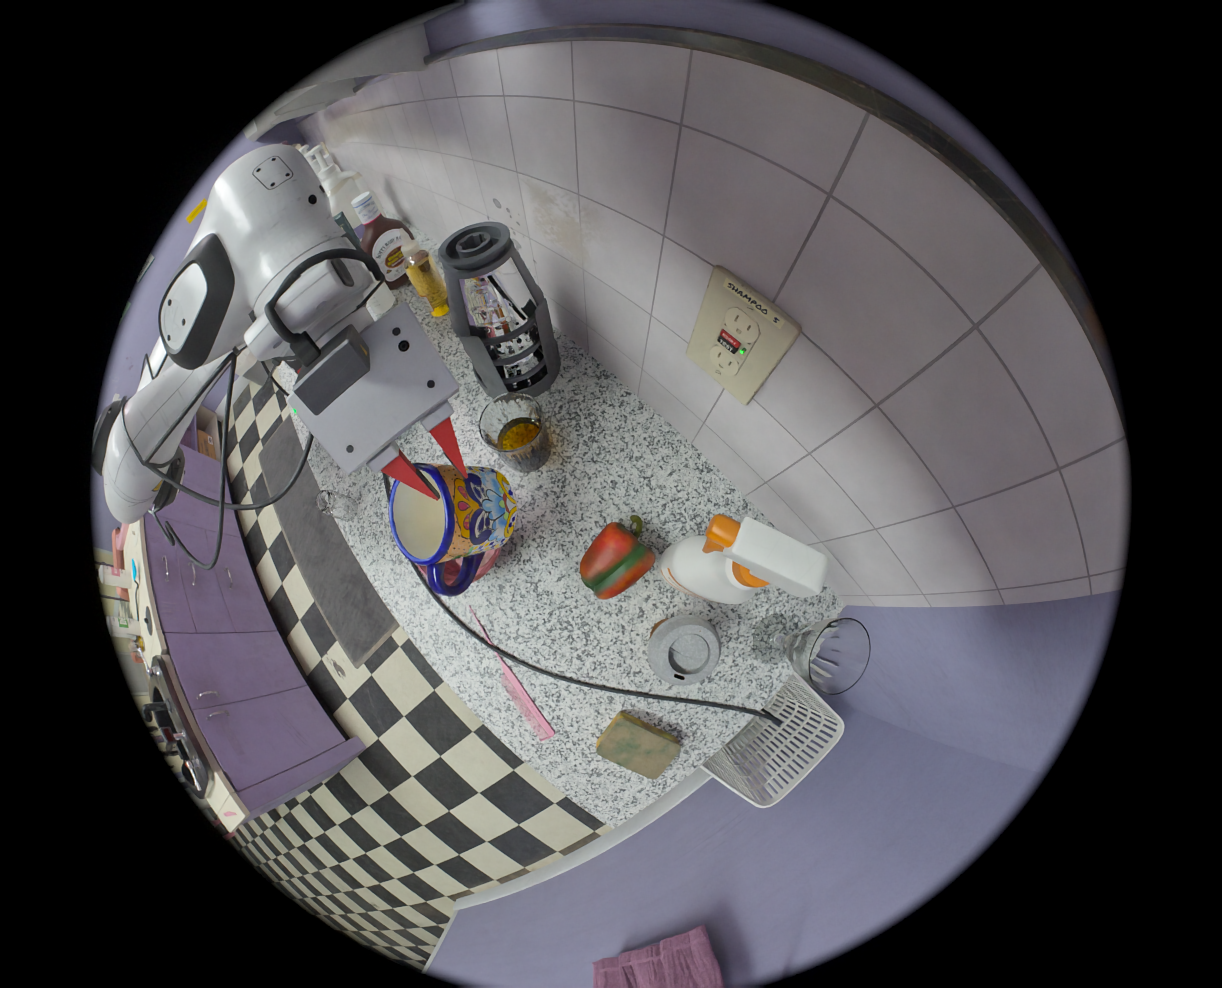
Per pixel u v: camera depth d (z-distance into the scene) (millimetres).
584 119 171
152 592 435
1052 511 98
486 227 295
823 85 58
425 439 502
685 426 480
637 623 444
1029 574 132
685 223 216
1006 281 67
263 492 1385
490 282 310
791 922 242
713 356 314
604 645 436
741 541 202
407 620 436
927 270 108
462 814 1042
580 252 339
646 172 193
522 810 1069
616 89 130
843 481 295
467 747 1142
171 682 339
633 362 456
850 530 333
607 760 395
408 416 230
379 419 219
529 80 145
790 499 396
